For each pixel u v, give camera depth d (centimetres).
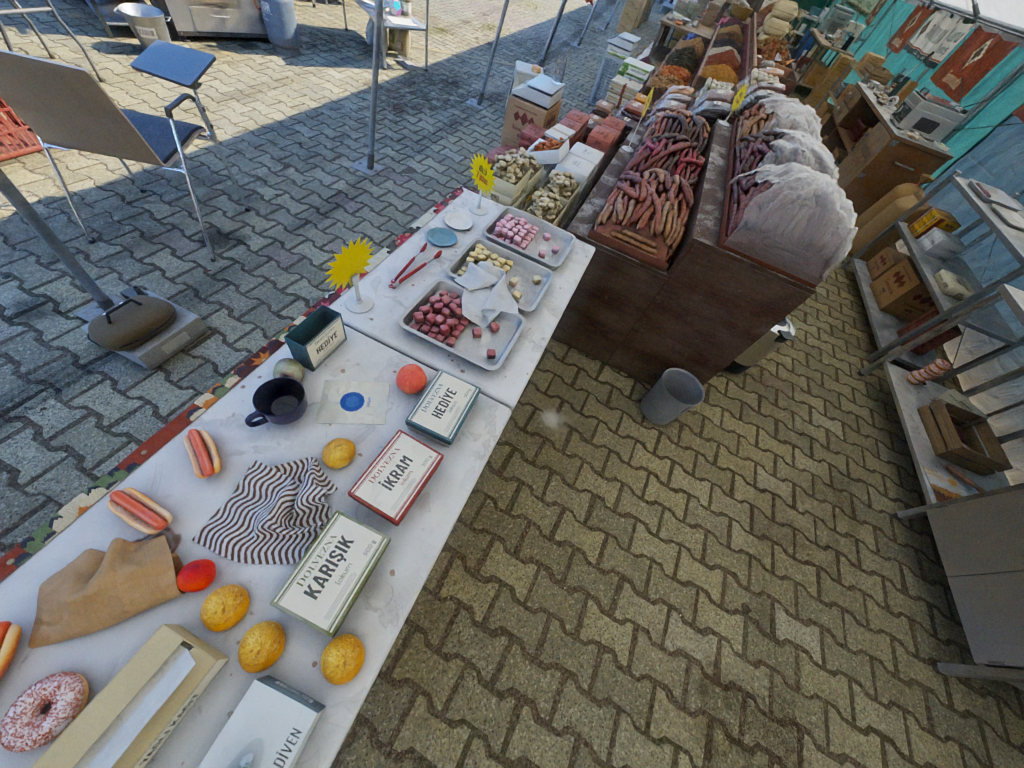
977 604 158.9
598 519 169.7
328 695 64.8
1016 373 233.7
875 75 542.4
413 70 426.2
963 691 161.0
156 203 223.3
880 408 257.7
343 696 65.1
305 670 66.0
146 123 185.2
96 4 304.9
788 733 138.7
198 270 201.8
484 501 163.5
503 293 126.3
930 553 197.8
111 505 70.8
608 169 221.3
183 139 186.2
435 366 109.3
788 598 167.7
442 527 84.2
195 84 178.3
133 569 64.6
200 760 57.9
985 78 416.9
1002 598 153.0
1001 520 164.1
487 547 153.0
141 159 171.5
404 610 74.0
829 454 223.1
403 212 270.6
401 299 121.3
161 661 59.5
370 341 109.2
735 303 166.6
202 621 65.2
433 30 524.3
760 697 143.3
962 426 230.1
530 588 147.8
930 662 165.1
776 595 167.3
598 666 137.9
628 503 177.3
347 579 70.5
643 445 198.7
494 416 103.6
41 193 209.1
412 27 395.4
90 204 212.1
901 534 200.8
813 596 171.0
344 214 254.9
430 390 97.9
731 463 203.8
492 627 137.6
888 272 319.7
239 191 224.8
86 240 197.5
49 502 131.7
